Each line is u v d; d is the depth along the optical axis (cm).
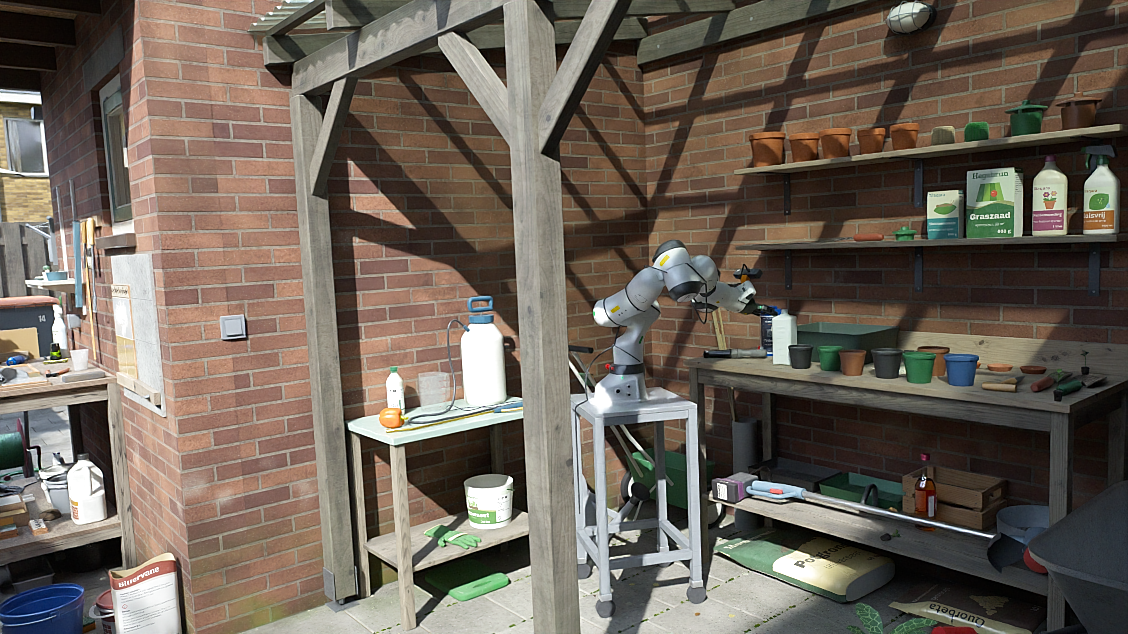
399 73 318.4
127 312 304.5
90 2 297.9
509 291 357.5
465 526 325.6
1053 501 225.3
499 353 328.3
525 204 187.9
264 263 288.2
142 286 285.5
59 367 379.8
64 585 282.3
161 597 278.3
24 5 286.5
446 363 338.5
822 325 334.3
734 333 374.8
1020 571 242.5
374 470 319.7
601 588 286.1
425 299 330.7
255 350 287.7
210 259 276.3
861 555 310.2
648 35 398.5
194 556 277.6
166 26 264.1
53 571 339.7
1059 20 260.3
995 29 275.4
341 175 305.1
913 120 300.2
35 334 419.0
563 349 193.1
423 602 307.3
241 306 283.8
